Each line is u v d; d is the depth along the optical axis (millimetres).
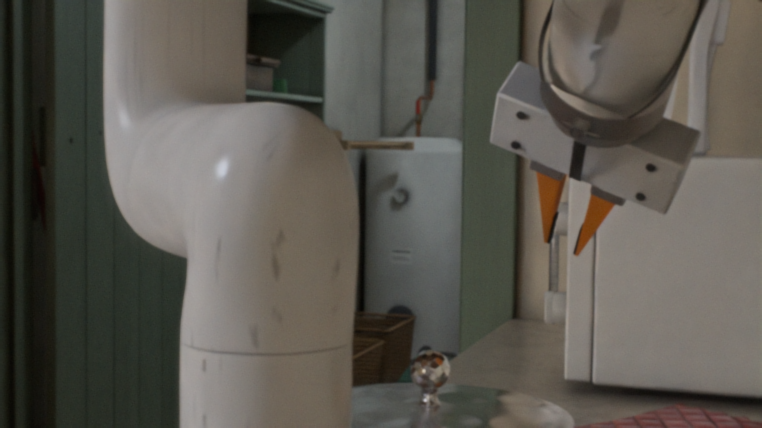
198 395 493
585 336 1249
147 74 579
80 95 2502
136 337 2880
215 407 487
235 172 478
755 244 1184
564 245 1773
